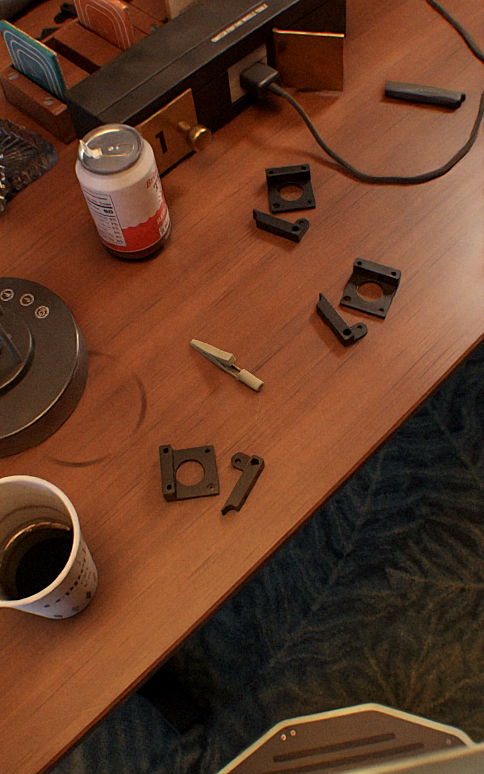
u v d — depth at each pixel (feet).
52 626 2.016
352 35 2.890
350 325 2.339
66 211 2.606
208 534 2.097
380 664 4.734
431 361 2.270
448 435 5.348
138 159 2.169
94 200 2.238
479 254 2.417
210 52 2.464
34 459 2.225
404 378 2.252
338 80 2.685
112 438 2.236
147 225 2.348
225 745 4.590
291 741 3.783
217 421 2.236
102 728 4.676
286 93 2.570
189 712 4.621
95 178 2.167
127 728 4.668
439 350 2.283
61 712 1.918
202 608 2.012
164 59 2.465
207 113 2.610
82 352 2.275
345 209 2.525
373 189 2.554
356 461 2.155
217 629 4.900
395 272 2.339
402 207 2.514
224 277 2.443
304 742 3.776
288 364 2.298
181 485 2.145
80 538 1.802
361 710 3.826
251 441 2.203
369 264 2.357
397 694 4.648
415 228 2.475
